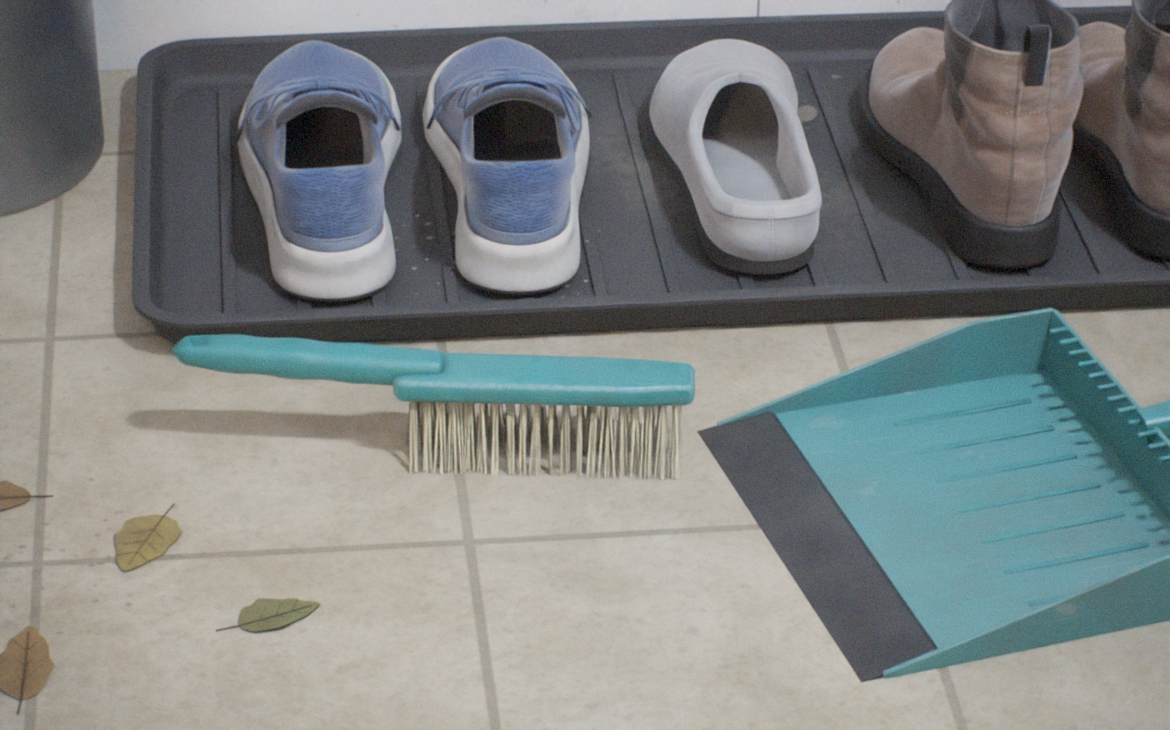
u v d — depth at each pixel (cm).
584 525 167.1
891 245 191.5
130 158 200.4
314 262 182.8
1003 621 159.7
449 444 170.4
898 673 156.2
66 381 178.3
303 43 201.7
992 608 160.6
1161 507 168.3
